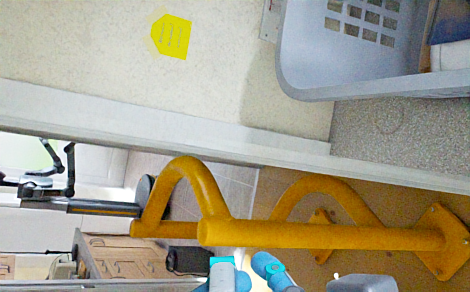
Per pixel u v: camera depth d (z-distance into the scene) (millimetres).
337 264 2074
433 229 1601
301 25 691
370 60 739
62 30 659
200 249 3397
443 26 646
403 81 446
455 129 666
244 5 810
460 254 1495
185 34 754
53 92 647
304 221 2354
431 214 1619
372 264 1879
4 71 626
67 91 657
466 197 1538
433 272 1549
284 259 2467
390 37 818
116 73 705
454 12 635
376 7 742
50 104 647
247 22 816
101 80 694
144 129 725
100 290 2330
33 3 637
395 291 156
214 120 785
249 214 2895
